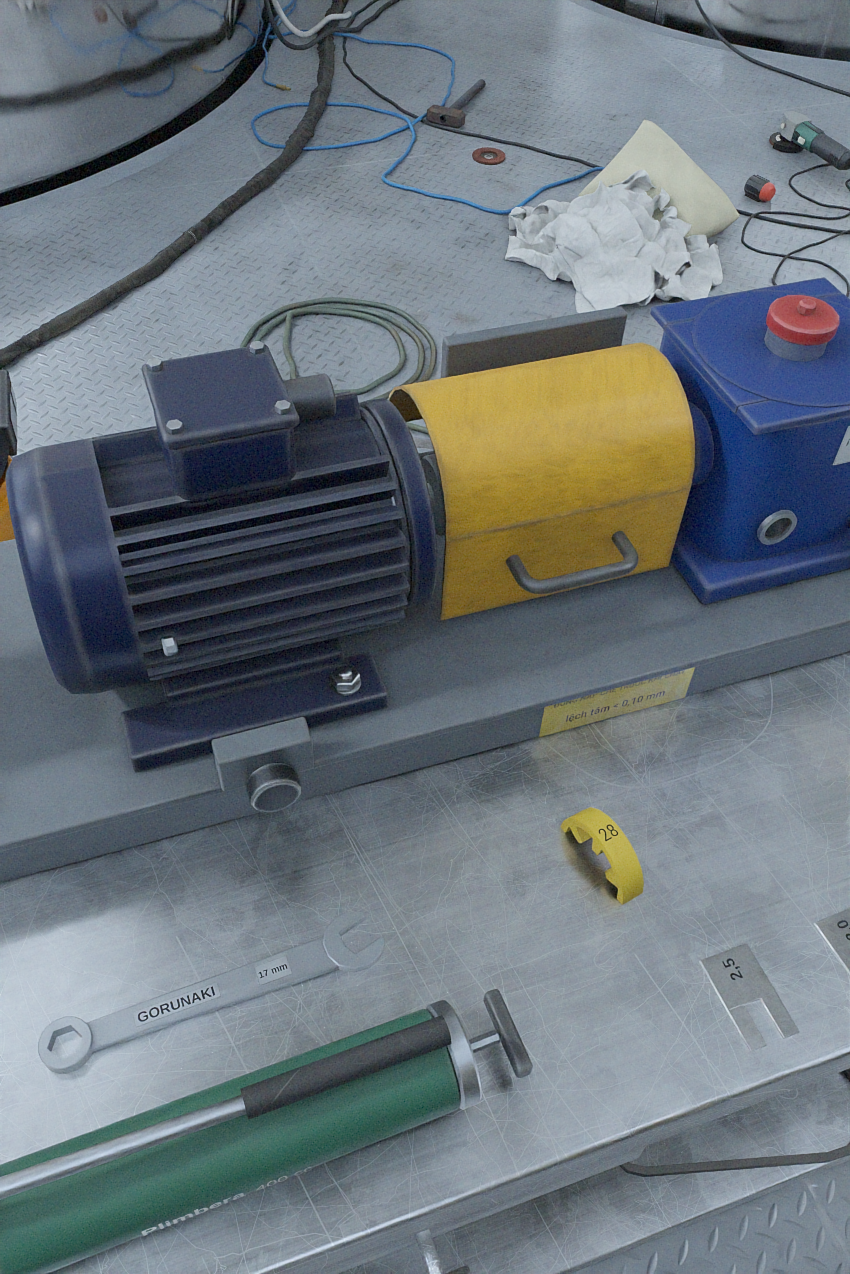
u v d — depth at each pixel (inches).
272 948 26.60
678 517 30.23
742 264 110.48
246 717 27.58
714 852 28.80
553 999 25.98
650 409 28.34
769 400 28.40
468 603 29.87
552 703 29.30
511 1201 28.28
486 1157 23.57
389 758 29.30
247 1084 22.48
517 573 28.64
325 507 25.38
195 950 26.50
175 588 24.40
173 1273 21.92
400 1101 22.49
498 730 30.11
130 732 27.16
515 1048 23.83
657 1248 50.67
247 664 28.23
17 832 25.92
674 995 26.14
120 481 25.14
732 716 31.86
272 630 26.26
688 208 110.41
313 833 28.78
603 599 31.68
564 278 106.41
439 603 31.36
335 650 28.65
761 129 131.90
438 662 29.88
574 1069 24.89
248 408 23.77
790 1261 50.49
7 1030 25.06
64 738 27.78
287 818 29.06
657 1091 24.62
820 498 30.68
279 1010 25.58
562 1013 25.76
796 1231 51.34
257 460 24.24
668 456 28.64
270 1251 22.24
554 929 27.18
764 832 29.26
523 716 30.02
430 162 123.23
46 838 26.09
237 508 25.24
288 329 99.09
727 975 26.42
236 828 28.81
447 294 104.90
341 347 98.40
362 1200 22.93
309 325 100.58
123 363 95.67
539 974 26.38
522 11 155.44
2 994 25.62
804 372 29.22
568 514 28.58
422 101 134.05
